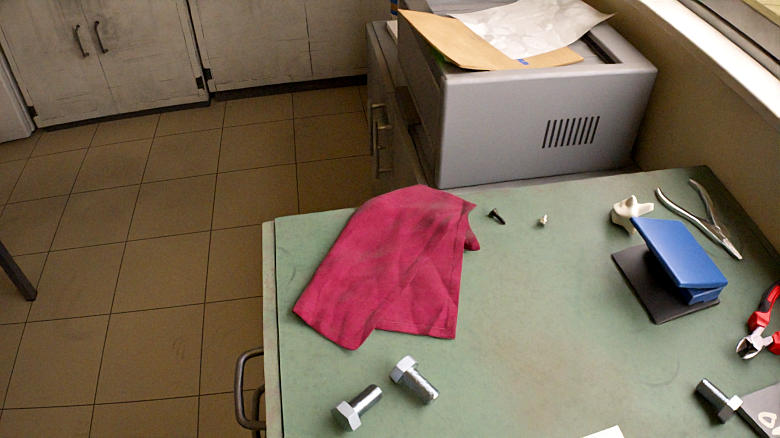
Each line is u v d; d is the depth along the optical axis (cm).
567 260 65.1
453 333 57.2
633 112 88.2
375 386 51.0
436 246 66.0
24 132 224.2
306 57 235.4
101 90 223.2
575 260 65.0
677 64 82.7
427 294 61.1
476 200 72.8
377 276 63.0
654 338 56.3
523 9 104.6
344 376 53.9
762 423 46.4
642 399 51.0
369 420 50.4
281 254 66.0
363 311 59.3
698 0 82.8
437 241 66.2
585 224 69.5
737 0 72.2
